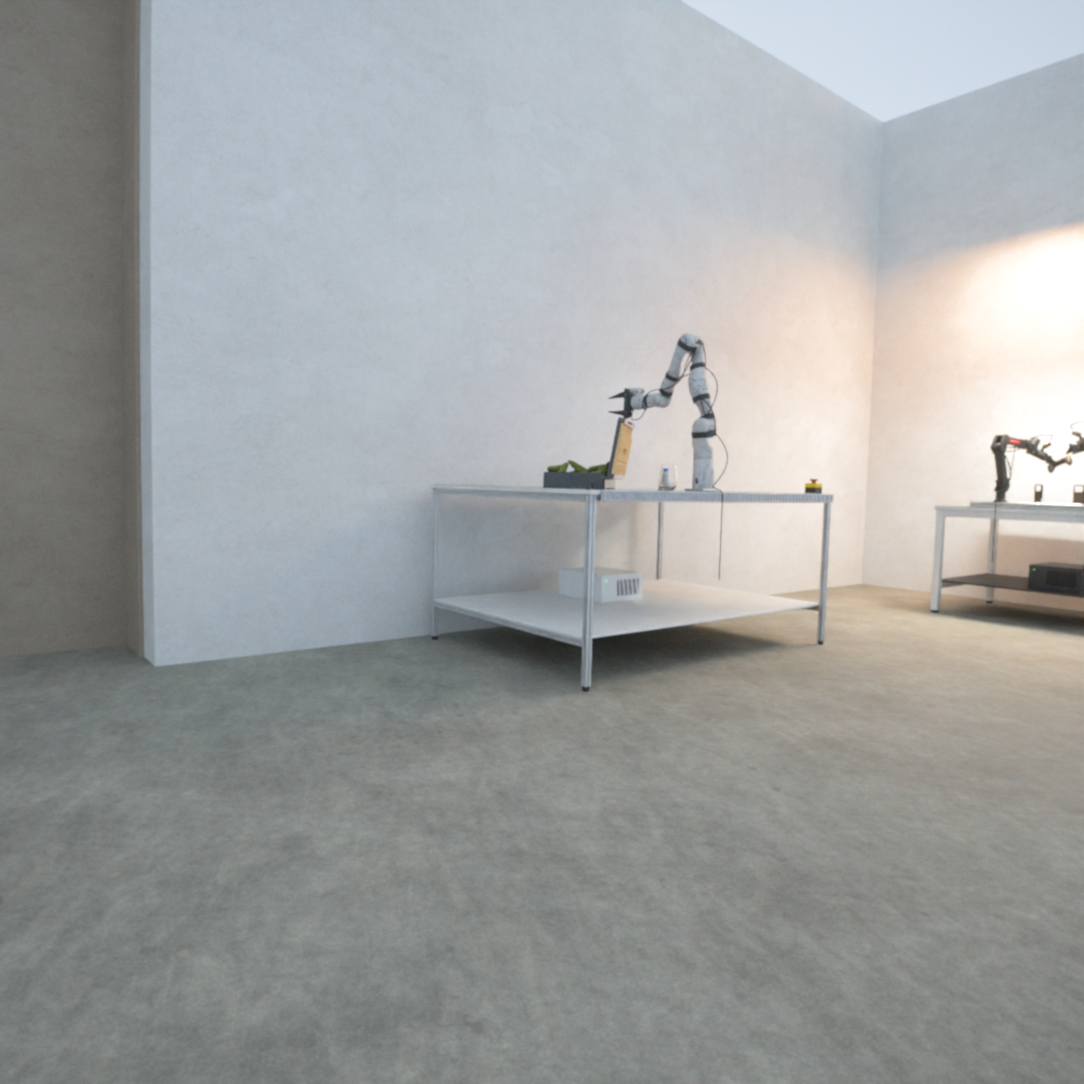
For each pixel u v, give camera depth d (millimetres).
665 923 1529
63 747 2412
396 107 3986
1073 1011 1274
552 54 4570
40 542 3616
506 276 4486
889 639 4506
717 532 5823
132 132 3498
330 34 3742
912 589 6782
